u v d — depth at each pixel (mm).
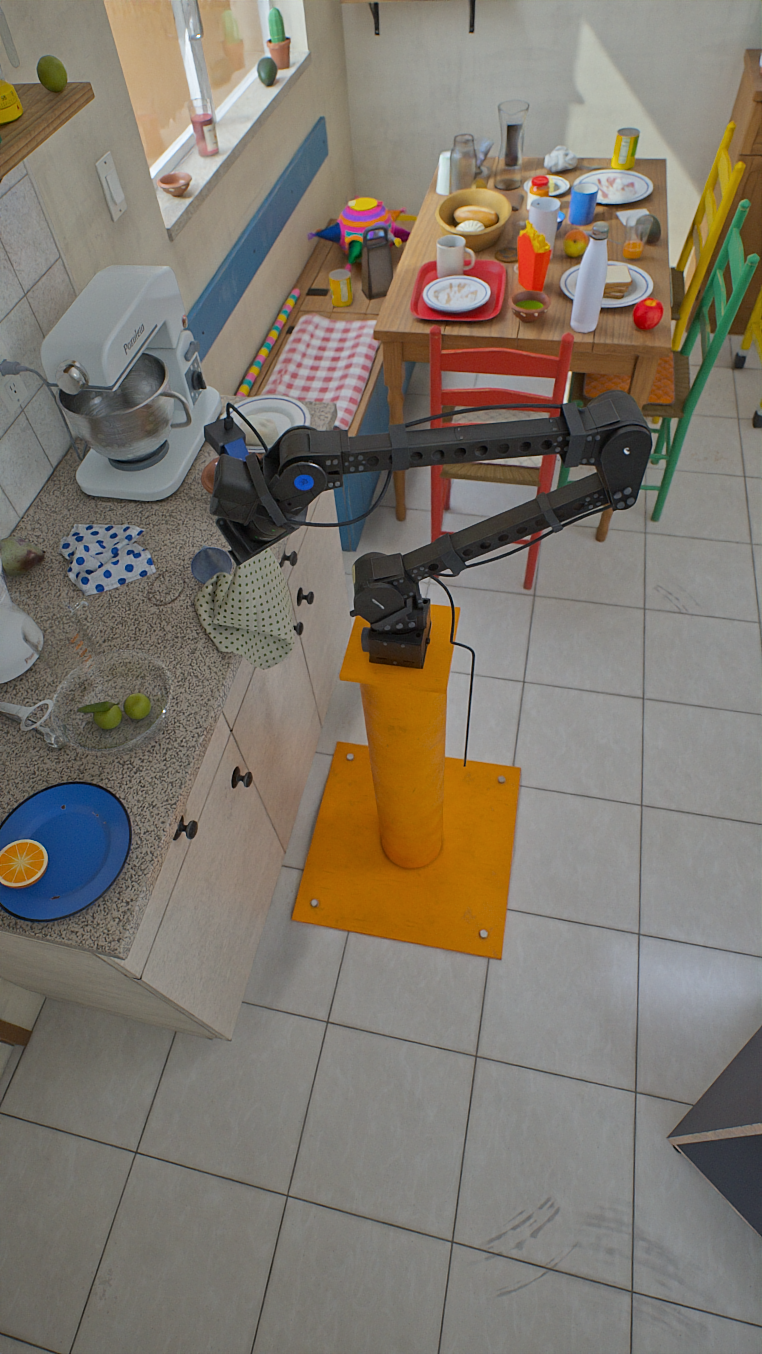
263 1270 1454
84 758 1124
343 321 2594
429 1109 1595
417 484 2760
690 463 2720
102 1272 1470
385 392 2675
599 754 2061
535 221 2085
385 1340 1380
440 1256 1447
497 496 2691
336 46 2857
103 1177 1564
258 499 910
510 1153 1538
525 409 1870
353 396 2307
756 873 1837
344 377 2364
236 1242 1483
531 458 2105
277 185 2446
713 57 2733
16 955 1202
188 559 1354
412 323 2034
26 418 1427
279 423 1562
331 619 1984
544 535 1022
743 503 2582
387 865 1908
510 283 2121
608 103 2918
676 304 2536
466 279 2103
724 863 1858
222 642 1223
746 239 2842
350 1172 1539
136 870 1014
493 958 1763
